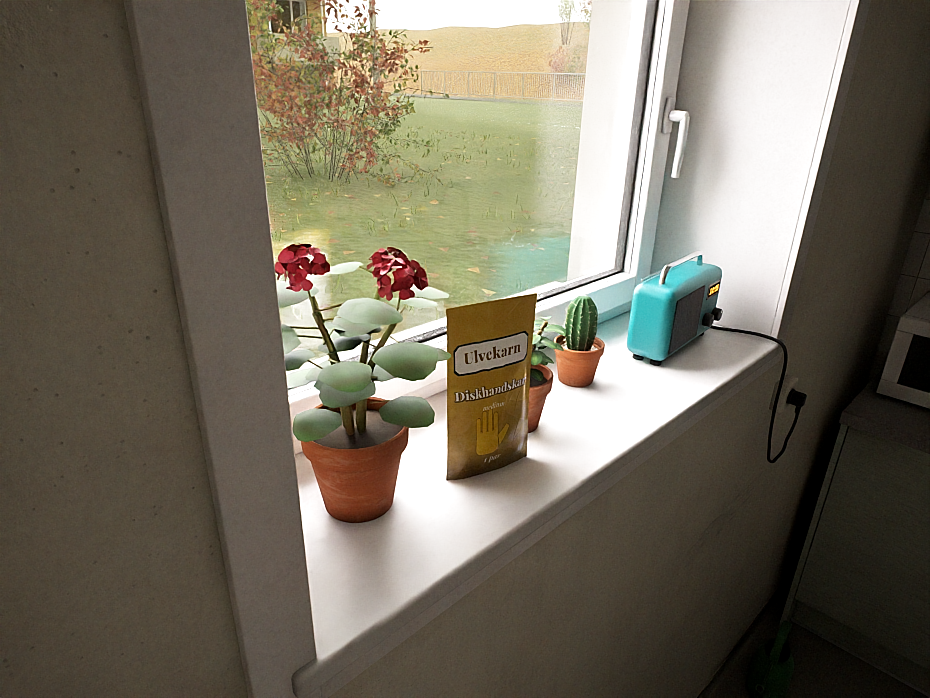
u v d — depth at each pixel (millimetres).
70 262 361
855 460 1922
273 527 511
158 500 446
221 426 448
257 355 451
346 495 746
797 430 1796
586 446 945
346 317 609
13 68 317
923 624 1914
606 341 1319
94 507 415
